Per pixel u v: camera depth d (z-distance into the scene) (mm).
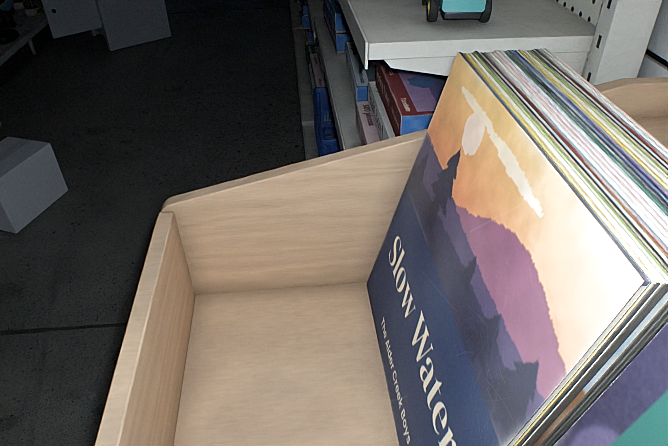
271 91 2613
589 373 281
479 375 373
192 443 500
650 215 283
